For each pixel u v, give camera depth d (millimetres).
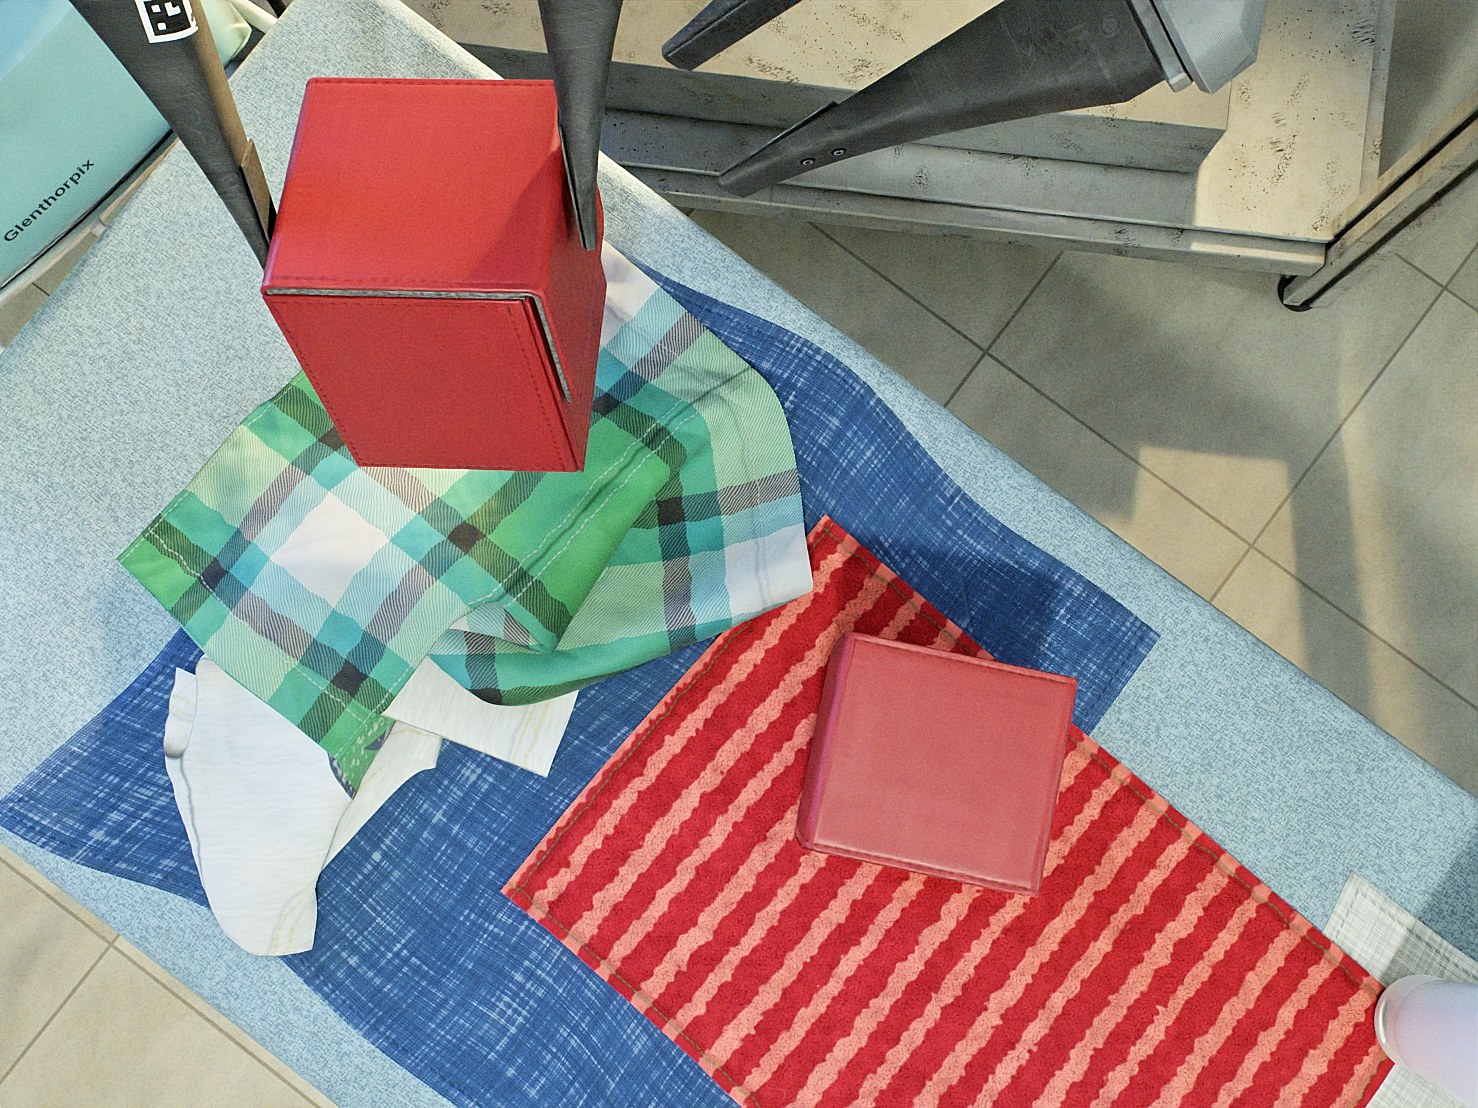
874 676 603
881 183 1486
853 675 603
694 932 697
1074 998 696
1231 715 710
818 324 729
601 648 692
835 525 715
